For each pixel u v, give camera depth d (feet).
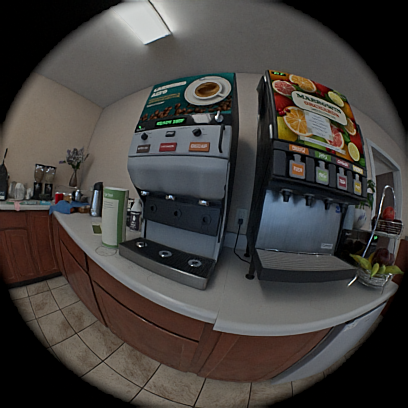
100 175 4.082
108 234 1.518
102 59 1.549
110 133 4.070
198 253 1.777
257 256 1.184
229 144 1.113
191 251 1.806
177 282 1.226
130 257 1.397
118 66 2.168
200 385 0.701
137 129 1.428
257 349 0.738
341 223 1.089
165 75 3.078
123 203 1.658
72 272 1.854
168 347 1.050
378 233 0.577
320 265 0.878
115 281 1.223
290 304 0.853
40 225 1.845
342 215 1.091
